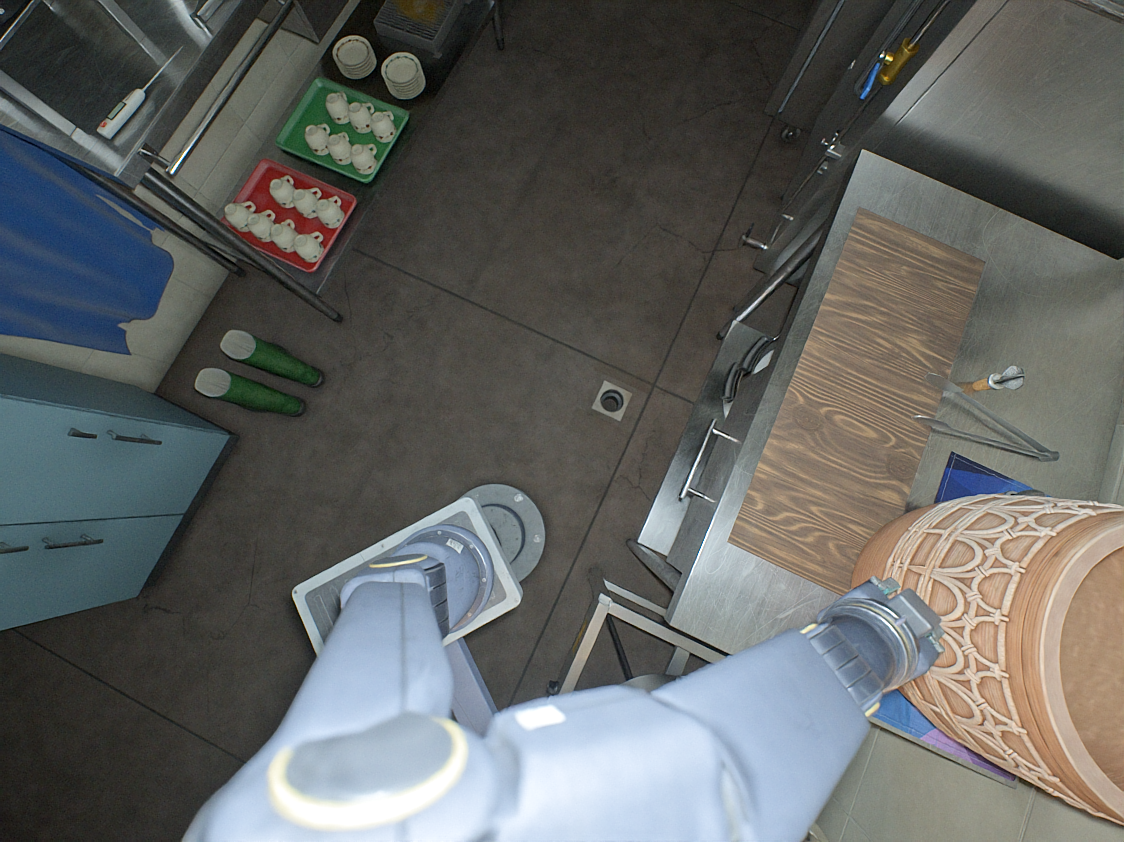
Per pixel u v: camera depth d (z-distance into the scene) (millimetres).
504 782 112
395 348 1610
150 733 1400
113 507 1181
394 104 1542
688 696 162
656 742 126
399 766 98
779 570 680
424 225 1688
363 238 1677
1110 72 587
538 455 1555
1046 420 722
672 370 1608
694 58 1819
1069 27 567
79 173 1081
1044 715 385
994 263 765
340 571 537
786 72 1461
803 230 1105
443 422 1570
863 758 916
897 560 563
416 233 1682
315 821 84
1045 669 386
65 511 1065
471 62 1805
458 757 106
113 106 797
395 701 128
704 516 754
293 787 90
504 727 129
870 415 719
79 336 1244
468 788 100
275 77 1487
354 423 1566
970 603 456
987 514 514
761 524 690
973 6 592
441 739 111
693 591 674
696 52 1824
